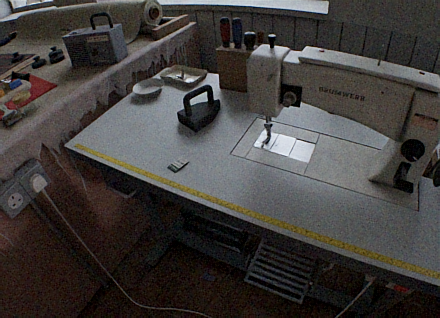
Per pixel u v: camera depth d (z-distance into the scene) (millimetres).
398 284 458
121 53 1009
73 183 946
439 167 510
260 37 811
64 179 905
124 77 1017
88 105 905
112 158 749
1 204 663
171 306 1170
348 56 518
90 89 890
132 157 745
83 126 923
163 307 1168
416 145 481
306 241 518
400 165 535
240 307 1145
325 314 1075
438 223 500
